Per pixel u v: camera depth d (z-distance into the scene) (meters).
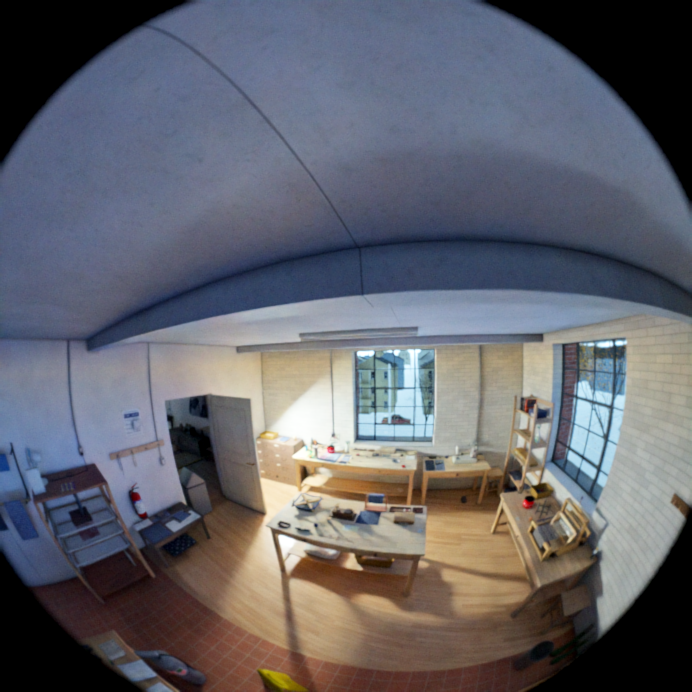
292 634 0.957
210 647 0.527
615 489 0.608
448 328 2.241
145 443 2.204
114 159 0.115
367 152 0.225
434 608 1.158
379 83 0.107
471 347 3.545
